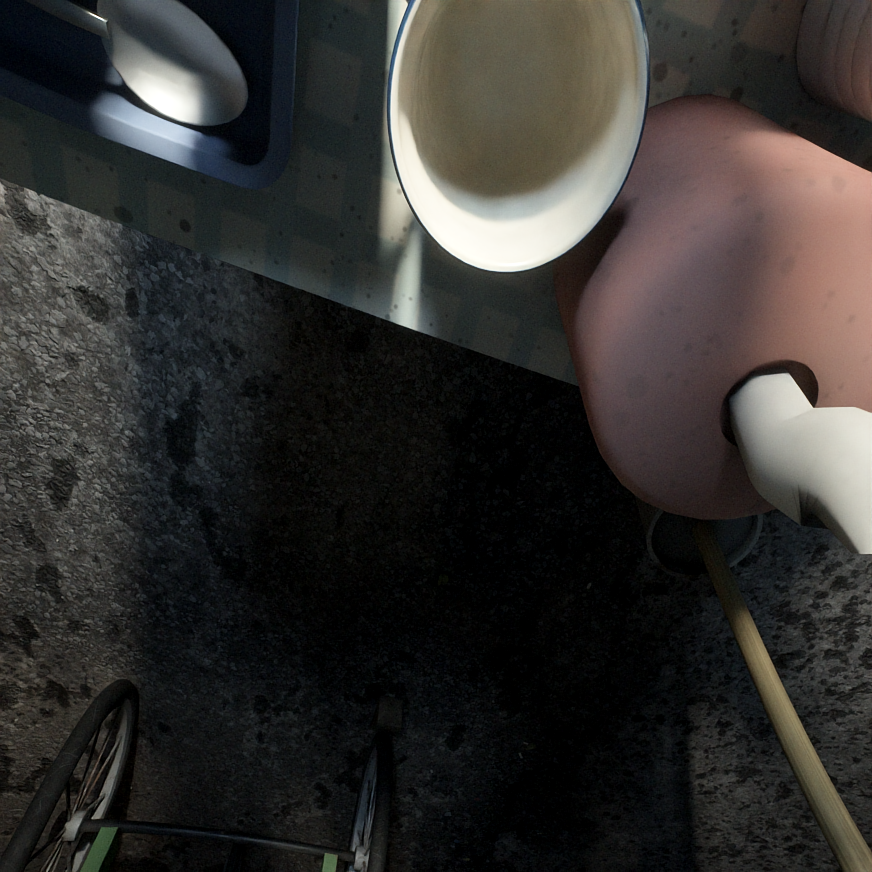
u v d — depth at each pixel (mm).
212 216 295
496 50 248
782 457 174
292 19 229
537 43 247
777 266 179
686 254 183
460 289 310
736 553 1161
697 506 232
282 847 1651
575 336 241
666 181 209
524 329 322
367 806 1831
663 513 1122
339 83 262
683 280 185
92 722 1482
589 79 224
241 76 250
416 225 293
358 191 286
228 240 301
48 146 282
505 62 250
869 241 177
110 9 243
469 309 316
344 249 301
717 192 186
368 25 251
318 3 248
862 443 160
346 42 254
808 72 250
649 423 210
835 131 270
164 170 284
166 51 254
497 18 243
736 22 249
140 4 244
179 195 290
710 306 186
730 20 248
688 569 1193
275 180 261
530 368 335
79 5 241
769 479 180
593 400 216
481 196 241
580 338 231
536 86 255
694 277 184
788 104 264
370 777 1904
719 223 180
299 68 260
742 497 227
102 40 247
